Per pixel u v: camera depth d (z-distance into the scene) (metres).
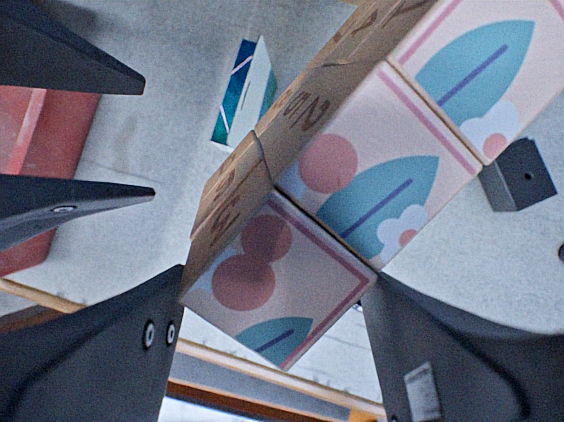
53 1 0.495
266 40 0.480
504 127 0.117
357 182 0.117
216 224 0.146
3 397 0.054
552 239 0.459
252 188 0.136
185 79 0.485
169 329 0.126
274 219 0.117
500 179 0.412
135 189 0.138
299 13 0.477
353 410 1.165
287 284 0.124
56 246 0.493
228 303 0.124
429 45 0.108
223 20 0.483
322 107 0.128
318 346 0.474
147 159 0.487
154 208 0.486
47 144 0.418
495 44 0.110
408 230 0.124
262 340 0.129
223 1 0.483
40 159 0.416
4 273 0.421
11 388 0.055
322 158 0.114
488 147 0.119
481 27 0.108
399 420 0.110
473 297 0.464
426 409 0.091
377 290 0.127
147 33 0.488
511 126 0.118
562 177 0.459
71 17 0.494
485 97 0.114
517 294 0.461
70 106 0.435
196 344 0.484
